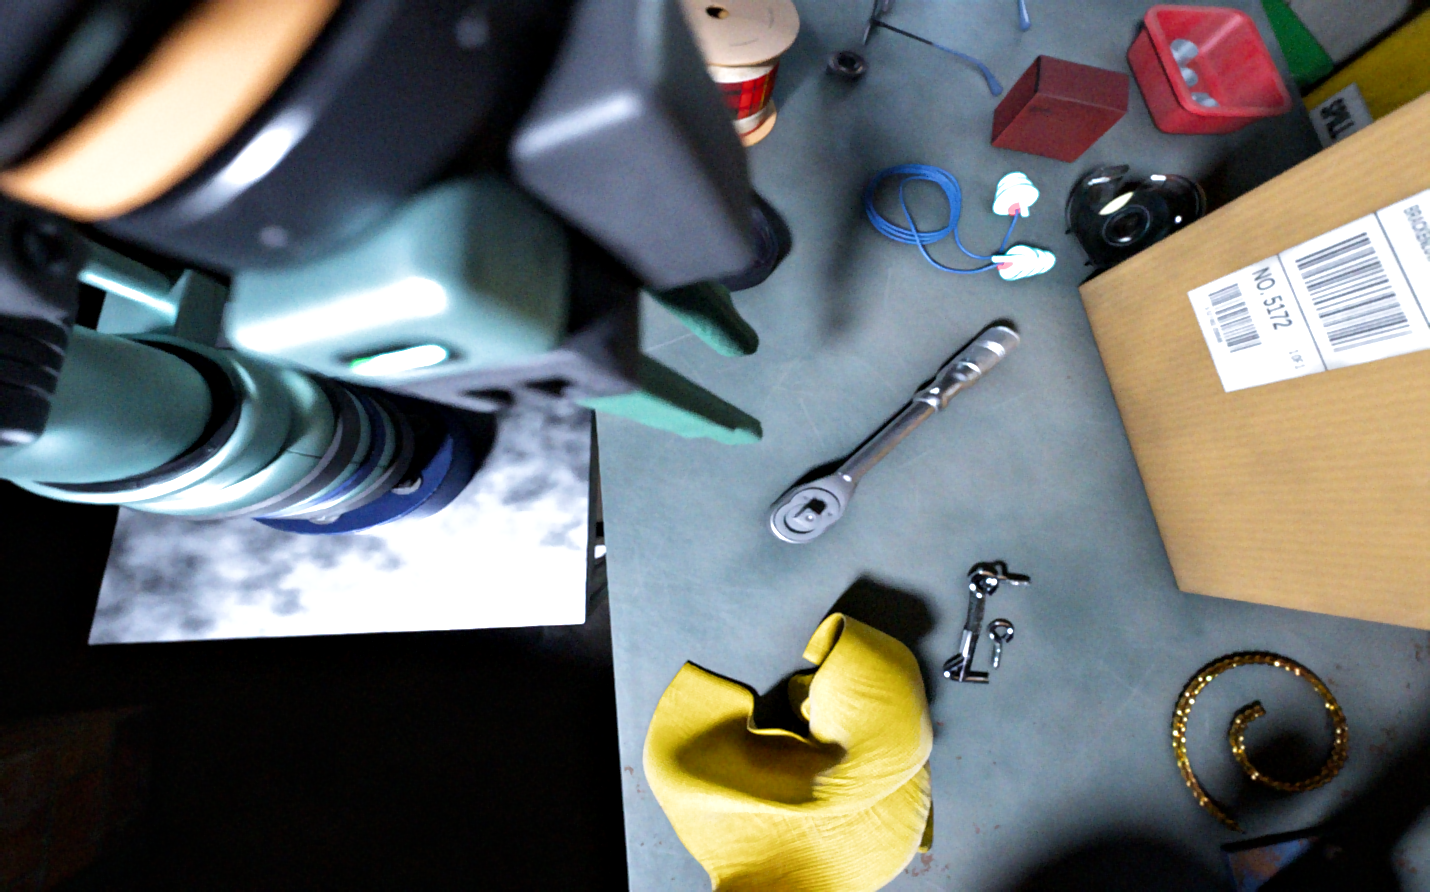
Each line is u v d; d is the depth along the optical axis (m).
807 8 0.392
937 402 0.304
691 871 0.255
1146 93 0.411
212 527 0.382
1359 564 0.235
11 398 0.133
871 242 0.352
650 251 0.069
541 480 0.421
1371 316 0.218
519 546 0.407
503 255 0.052
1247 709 0.313
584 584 0.407
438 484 0.367
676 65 0.050
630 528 0.288
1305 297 0.239
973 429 0.331
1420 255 0.202
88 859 0.807
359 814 0.939
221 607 0.371
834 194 0.357
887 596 0.299
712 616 0.283
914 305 0.346
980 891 0.270
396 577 0.391
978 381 0.339
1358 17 1.223
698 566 0.288
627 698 0.269
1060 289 0.365
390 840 0.937
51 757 0.774
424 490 0.365
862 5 0.400
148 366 0.199
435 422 0.376
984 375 0.318
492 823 0.963
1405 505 0.218
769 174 0.354
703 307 0.148
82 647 0.940
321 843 0.922
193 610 0.368
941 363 0.338
